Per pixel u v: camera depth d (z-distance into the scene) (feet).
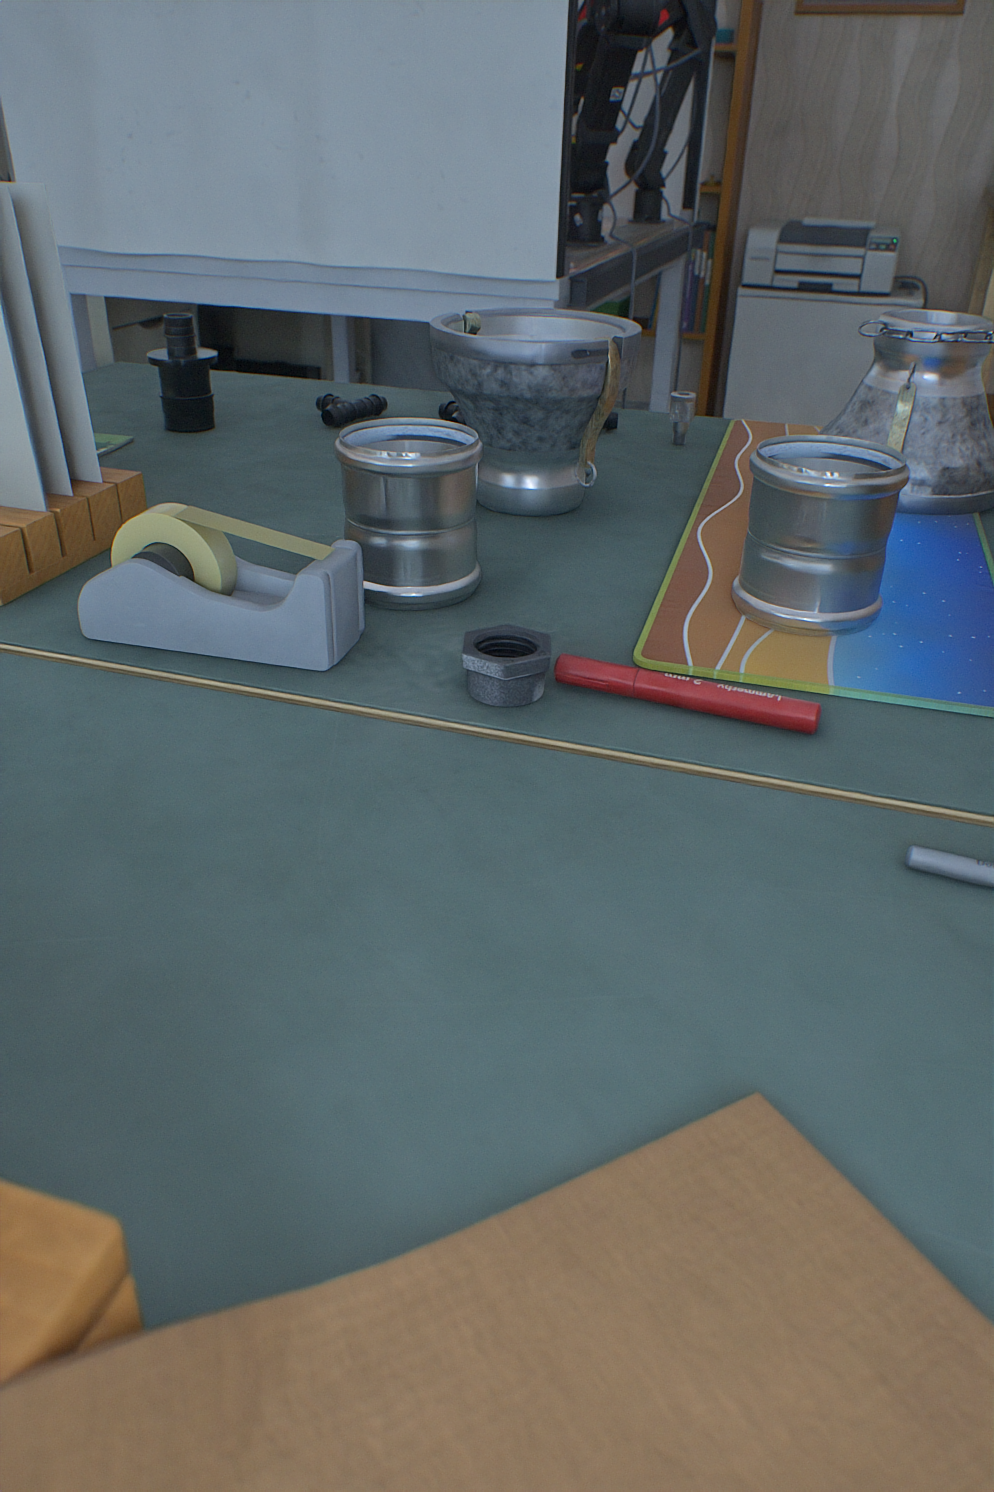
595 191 6.333
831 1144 1.073
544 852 1.487
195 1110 1.092
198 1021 1.199
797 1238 0.969
